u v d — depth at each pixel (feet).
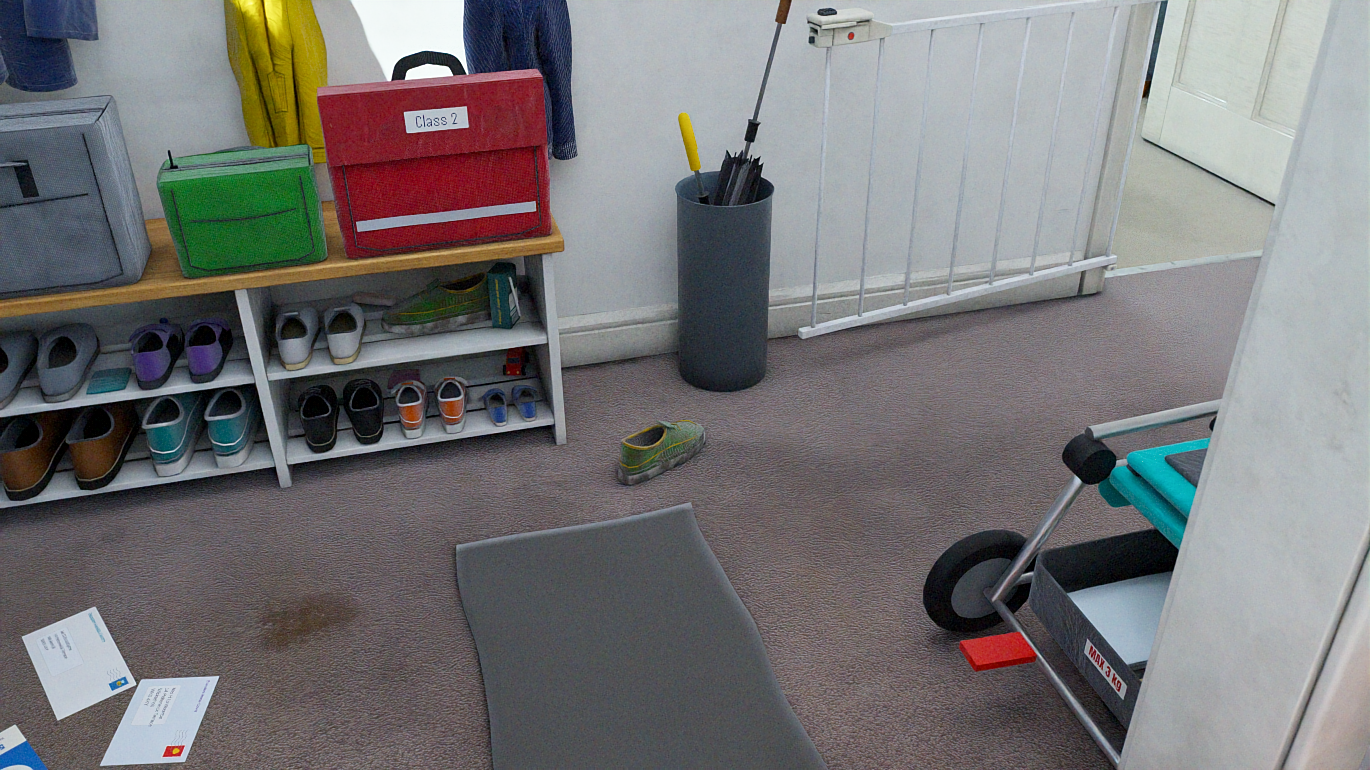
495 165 6.118
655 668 5.403
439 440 6.899
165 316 7.092
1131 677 4.567
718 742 4.997
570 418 7.415
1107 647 4.709
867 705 5.224
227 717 5.174
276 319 6.624
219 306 7.157
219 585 5.978
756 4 7.146
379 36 6.616
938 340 8.331
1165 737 3.180
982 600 5.511
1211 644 2.926
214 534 6.359
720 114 7.449
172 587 5.965
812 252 8.174
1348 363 2.359
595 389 7.738
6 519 6.485
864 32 6.751
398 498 6.652
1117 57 8.065
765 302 7.533
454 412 6.838
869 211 7.466
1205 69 11.291
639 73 7.160
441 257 6.245
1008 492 6.673
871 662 5.465
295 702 5.254
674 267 7.923
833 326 7.780
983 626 5.593
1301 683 2.625
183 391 6.285
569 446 7.126
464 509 6.556
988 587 5.435
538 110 6.012
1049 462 6.942
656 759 4.921
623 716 5.143
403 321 6.718
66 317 6.922
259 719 5.163
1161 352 8.155
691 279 7.351
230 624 5.716
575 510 6.543
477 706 5.231
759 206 7.085
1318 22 9.835
